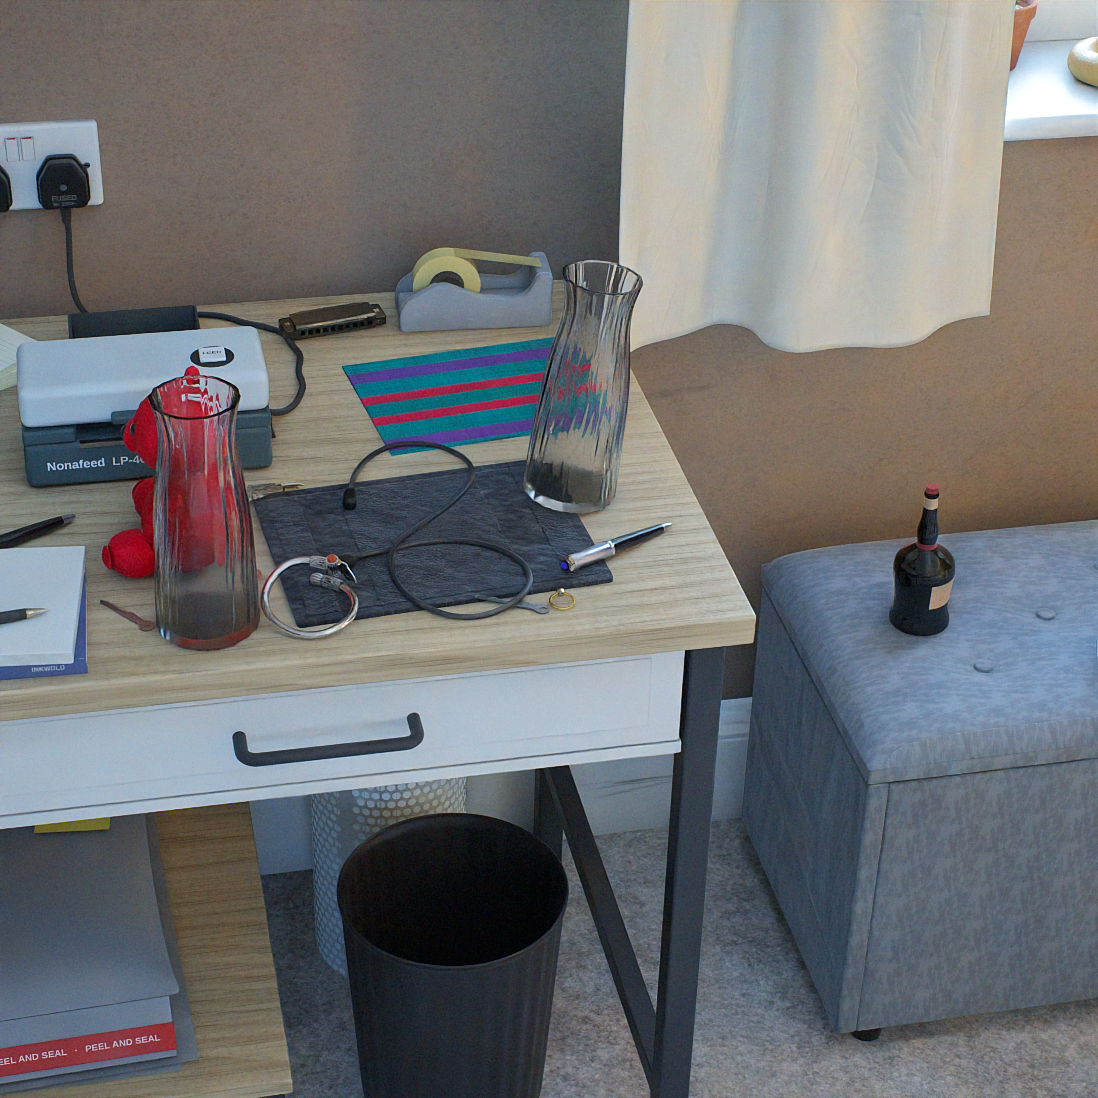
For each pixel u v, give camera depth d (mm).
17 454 1979
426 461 1986
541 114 2220
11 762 1754
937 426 2522
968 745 2196
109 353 1934
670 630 1786
